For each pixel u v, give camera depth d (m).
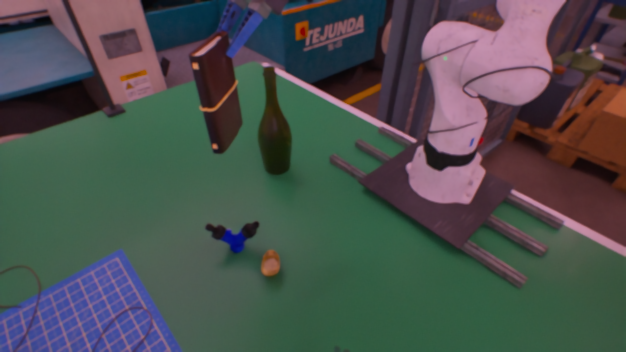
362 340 0.602
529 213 0.834
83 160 0.976
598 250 0.755
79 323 0.617
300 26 2.164
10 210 0.828
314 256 0.735
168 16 2.369
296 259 0.729
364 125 1.131
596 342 0.603
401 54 1.147
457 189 0.804
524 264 0.725
